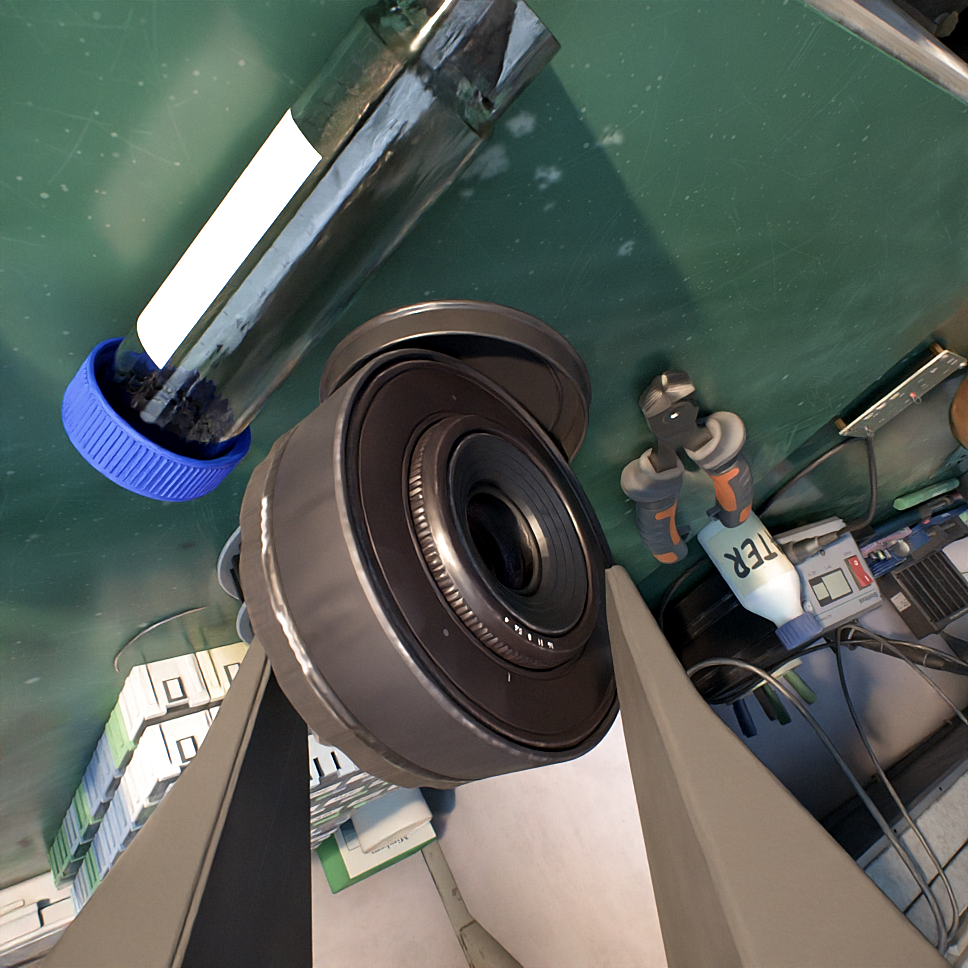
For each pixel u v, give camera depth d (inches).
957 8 59.54
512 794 28.28
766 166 8.99
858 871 3.22
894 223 11.72
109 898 3.44
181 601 11.06
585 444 13.14
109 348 6.43
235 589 11.07
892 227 11.80
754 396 15.03
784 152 8.93
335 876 28.46
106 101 5.03
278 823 4.41
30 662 10.49
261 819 4.17
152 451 5.99
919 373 19.12
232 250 5.40
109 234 5.81
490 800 29.31
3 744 12.20
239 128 5.60
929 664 31.94
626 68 6.82
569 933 26.70
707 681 29.53
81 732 13.24
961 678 61.08
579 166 7.55
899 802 25.29
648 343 11.22
